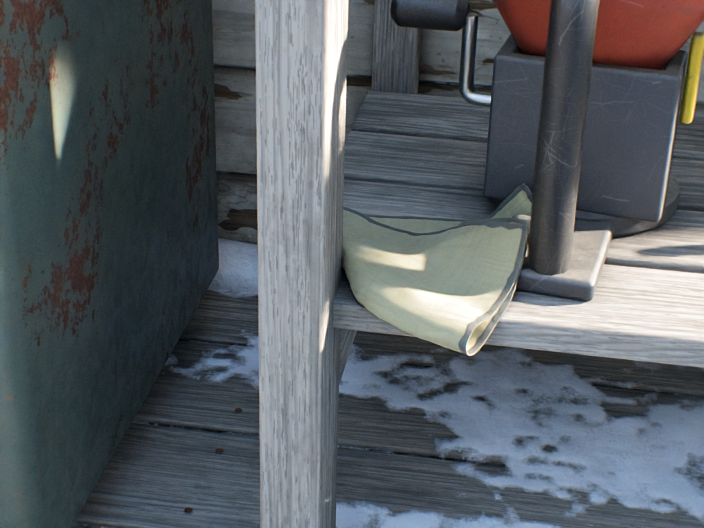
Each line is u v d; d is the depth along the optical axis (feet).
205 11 3.315
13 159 2.203
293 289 2.368
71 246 2.519
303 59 2.163
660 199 2.695
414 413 3.421
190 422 3.361
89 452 2.750
